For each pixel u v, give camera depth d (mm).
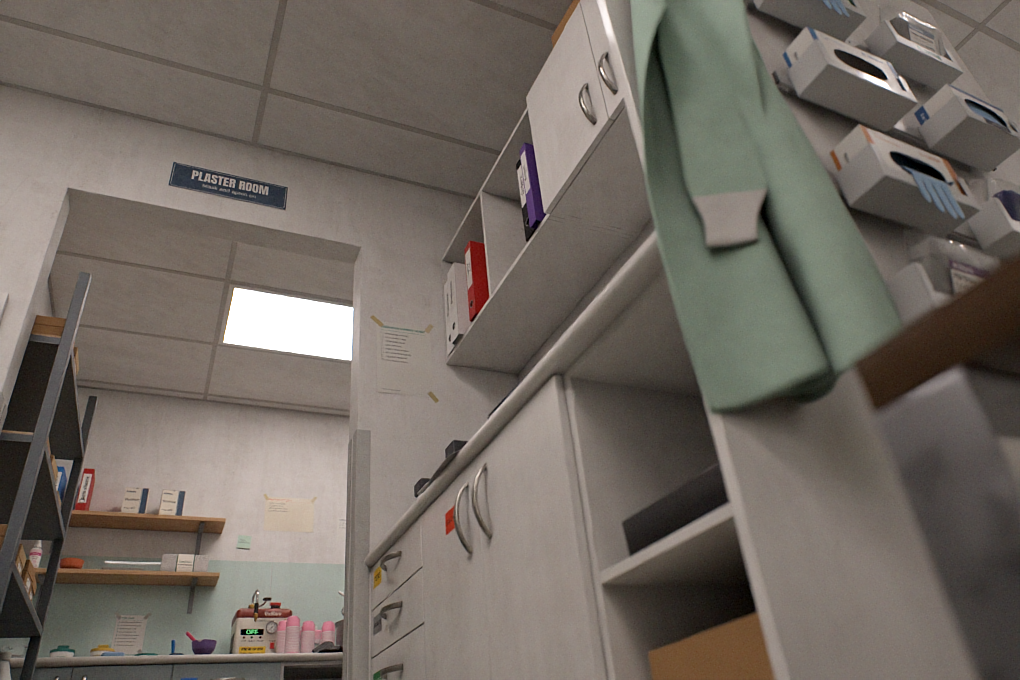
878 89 1330
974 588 349
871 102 1355
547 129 2087
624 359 1204
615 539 1105
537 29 2520
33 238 2245
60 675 3002
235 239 2691
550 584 1150
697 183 995
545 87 2148
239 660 3301
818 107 1395
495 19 2471
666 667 956
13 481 2301
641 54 1073
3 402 2004
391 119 2794
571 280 2305
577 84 1946
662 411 1291
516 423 1360
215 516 4172
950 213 1147
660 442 1250
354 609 2074
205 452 4340
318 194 2842
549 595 1147
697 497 929
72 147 2477
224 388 4402
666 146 1062
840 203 920
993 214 1318
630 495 1162
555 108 2057
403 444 2426
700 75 1117
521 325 2499
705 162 1009
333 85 2634
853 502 836
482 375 2719
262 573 4113
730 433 808
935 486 375
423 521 1773
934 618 793
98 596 3708
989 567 344
